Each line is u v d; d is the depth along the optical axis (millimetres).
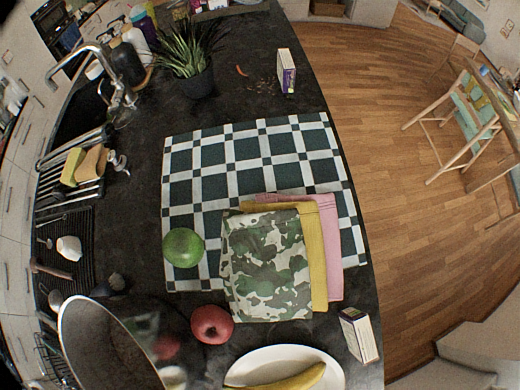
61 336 139
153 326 215
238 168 400
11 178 623
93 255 335
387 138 1487
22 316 405
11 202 615
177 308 315
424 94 1697
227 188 387
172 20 652
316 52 1826
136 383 228
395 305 1092
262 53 523
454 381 511
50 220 350
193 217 369
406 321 1047
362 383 262
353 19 1987
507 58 1824
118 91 396
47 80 251
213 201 379
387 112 1577
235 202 379
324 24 2068
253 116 443
